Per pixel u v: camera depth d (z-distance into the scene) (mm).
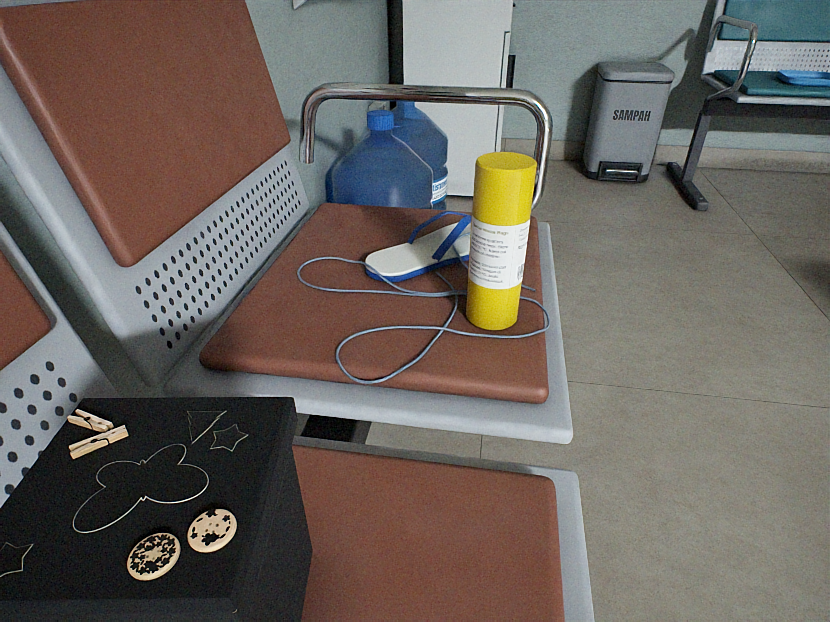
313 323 618
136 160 533
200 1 661
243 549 219
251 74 767
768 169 2410
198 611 201
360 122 1713
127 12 538
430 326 605
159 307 577
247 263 754
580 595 378
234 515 232
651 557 842
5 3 435
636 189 2206
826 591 797
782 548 856
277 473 263
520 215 529
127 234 513
